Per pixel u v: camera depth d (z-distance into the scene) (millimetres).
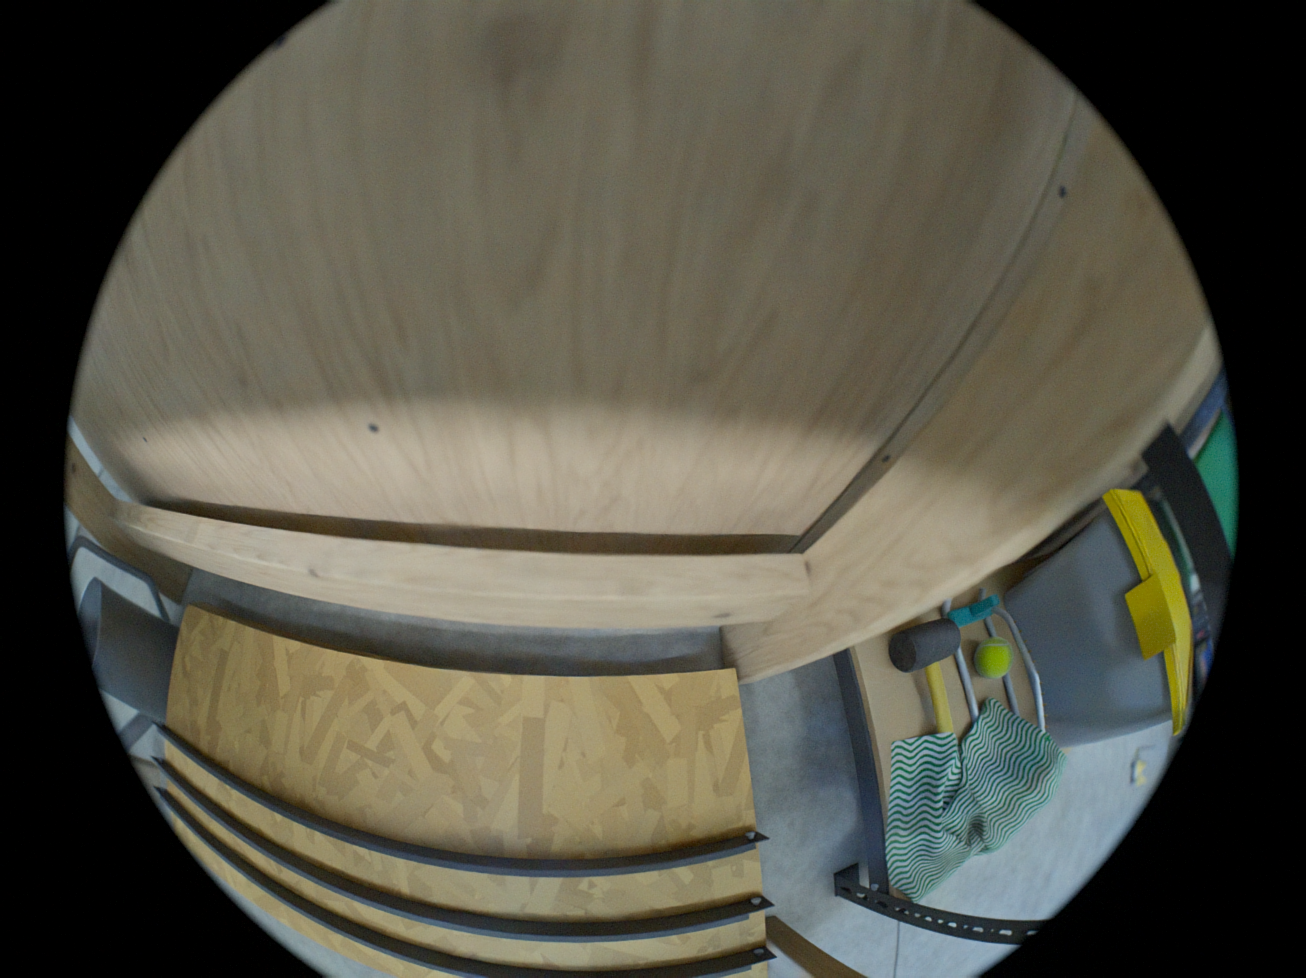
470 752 290
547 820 261
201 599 309
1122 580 209
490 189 104
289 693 258
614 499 285
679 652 469
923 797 248
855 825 322
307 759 220
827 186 107
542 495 275
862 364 187
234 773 154
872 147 89
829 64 62
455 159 90
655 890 225
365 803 217
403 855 178
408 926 132
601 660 447
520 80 69
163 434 142
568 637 458
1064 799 254
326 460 217
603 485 269
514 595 243
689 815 284
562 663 435
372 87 52
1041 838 211
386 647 392
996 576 483
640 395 202
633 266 140
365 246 109
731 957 162
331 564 220
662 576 270
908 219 113
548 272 139
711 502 298
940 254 124
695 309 160
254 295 103
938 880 174
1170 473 60
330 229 96
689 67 71
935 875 180
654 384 196
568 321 160
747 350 180
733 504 303
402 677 319
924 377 193
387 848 177
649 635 478
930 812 223
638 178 108
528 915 185
